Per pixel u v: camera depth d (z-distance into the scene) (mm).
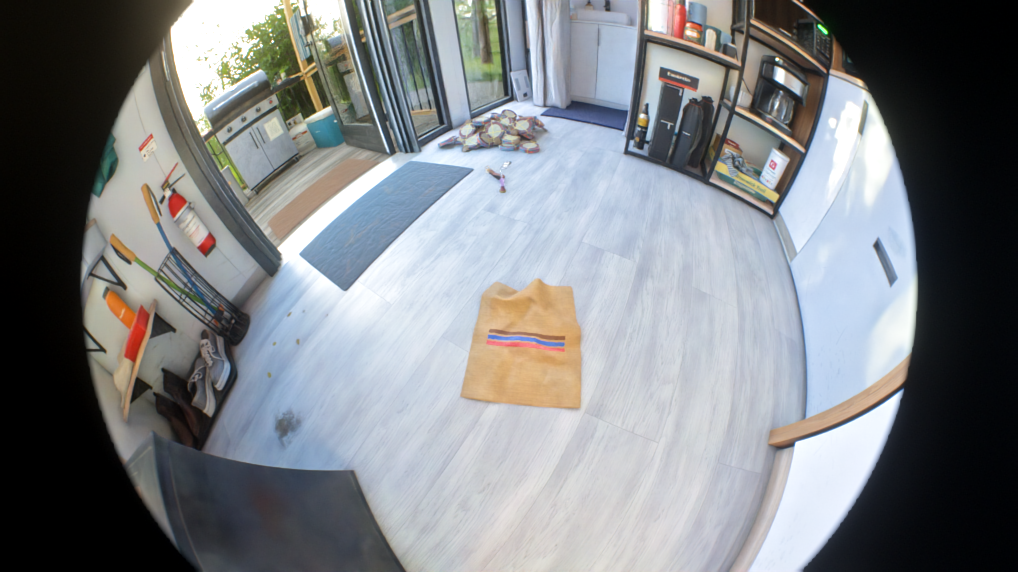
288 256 842
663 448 366
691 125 781
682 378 447
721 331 492
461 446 424
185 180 322
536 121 1238
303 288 720
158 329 279
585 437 412
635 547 246
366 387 507
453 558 274
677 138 889
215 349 515
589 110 1572
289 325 630
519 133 1160
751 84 506
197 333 503
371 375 525
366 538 250
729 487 261
